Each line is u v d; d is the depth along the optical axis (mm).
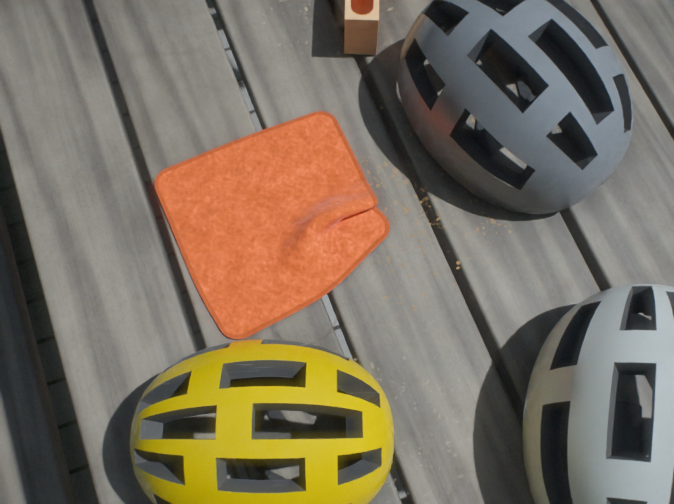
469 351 688
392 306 701
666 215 740
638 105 1137
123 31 798
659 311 573
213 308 694
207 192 733
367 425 564
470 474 650
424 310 700
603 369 562
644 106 1137
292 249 706
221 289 700
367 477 568
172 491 548
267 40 799
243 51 794
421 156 756
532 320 700
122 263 709
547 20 634
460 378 679
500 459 655
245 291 699
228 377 573
